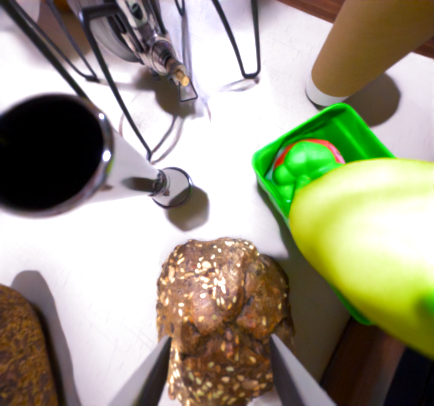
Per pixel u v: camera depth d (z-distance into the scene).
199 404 0.081
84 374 0.120
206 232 0.129
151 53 0.105
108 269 0.130
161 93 0.152
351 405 0.091
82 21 0.071
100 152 0.071
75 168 0.065
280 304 0.094
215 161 0.138
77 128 0.058
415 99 0.134
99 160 0.073
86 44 0.166
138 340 0.121
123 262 0.130
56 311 0.128
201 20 0.161
